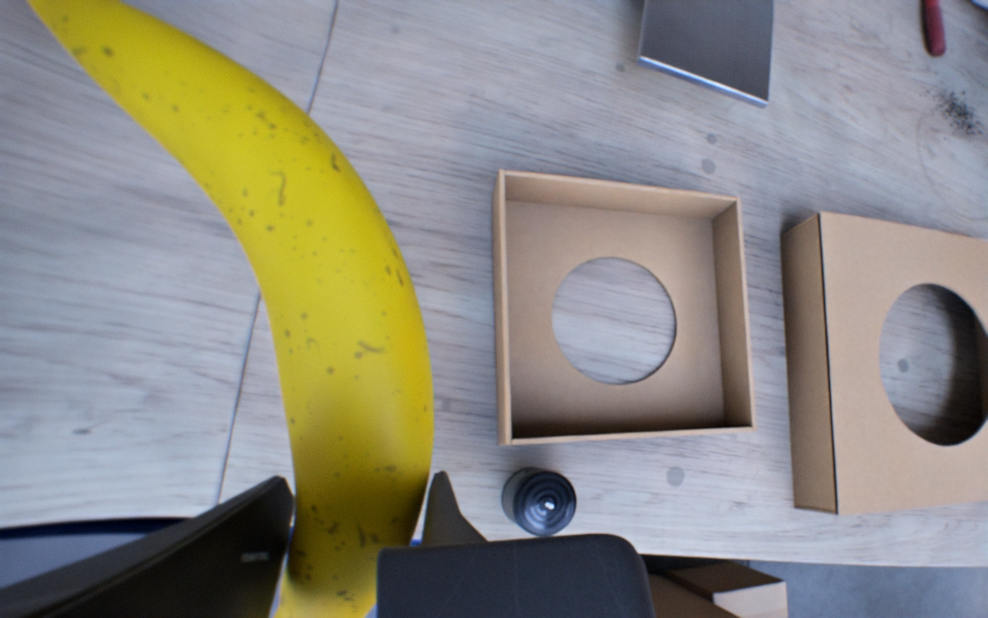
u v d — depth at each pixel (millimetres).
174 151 119
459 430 348
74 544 770
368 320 119
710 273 420
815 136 477
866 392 401
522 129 385
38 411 280
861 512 387
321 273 115
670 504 392
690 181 428
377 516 124
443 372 349
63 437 281
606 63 414
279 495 133
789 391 434
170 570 89
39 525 818
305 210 115
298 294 115
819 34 495
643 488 386
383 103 354
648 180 415
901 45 535
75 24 118
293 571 129
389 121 354
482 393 356
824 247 403
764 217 448
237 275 313
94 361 287
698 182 430
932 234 444
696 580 1209
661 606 910
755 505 415
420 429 130
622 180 408
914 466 409
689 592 1157
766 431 426
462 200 365
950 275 445
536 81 393
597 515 373
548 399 366
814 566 1471
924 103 534
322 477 121
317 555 125
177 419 294
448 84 370
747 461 417
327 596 127
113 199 298
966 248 456
